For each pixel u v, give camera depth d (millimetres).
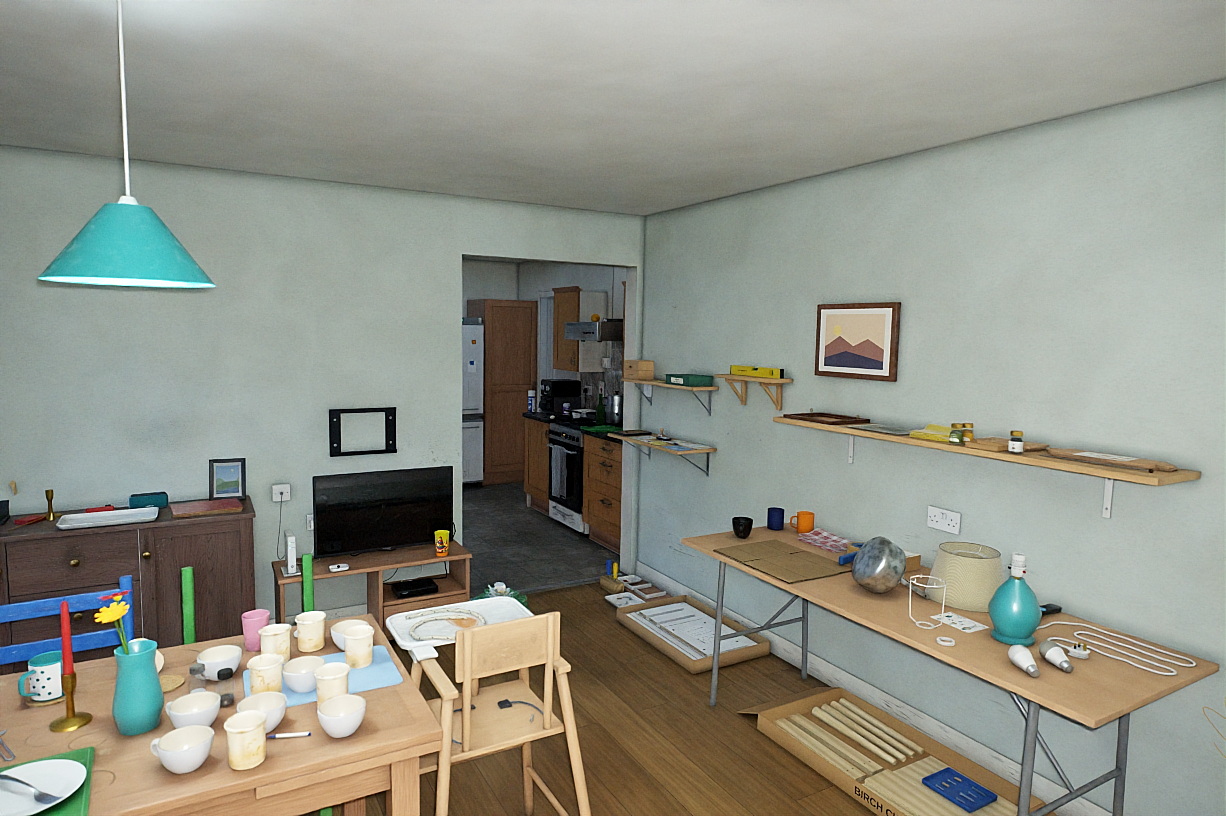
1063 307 2549
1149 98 2302
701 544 3303
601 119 2656
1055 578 2603
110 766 1555
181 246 1683
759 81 2225
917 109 2469
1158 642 2329
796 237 3658
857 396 3354
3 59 2159
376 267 4051
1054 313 2577
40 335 3349
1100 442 2459
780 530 3563
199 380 3680
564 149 3107
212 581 3425
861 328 3291
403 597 3909
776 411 3824
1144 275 2330
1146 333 2330
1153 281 2309
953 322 2919
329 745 1648
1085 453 2403
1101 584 2471
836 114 2542
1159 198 2287
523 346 7937
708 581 4384
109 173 3419
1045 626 2425
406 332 4166
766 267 3855
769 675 3646
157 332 3572
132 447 3566
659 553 4841
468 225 4285
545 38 1927
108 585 3217
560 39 1932
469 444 7656
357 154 3269
